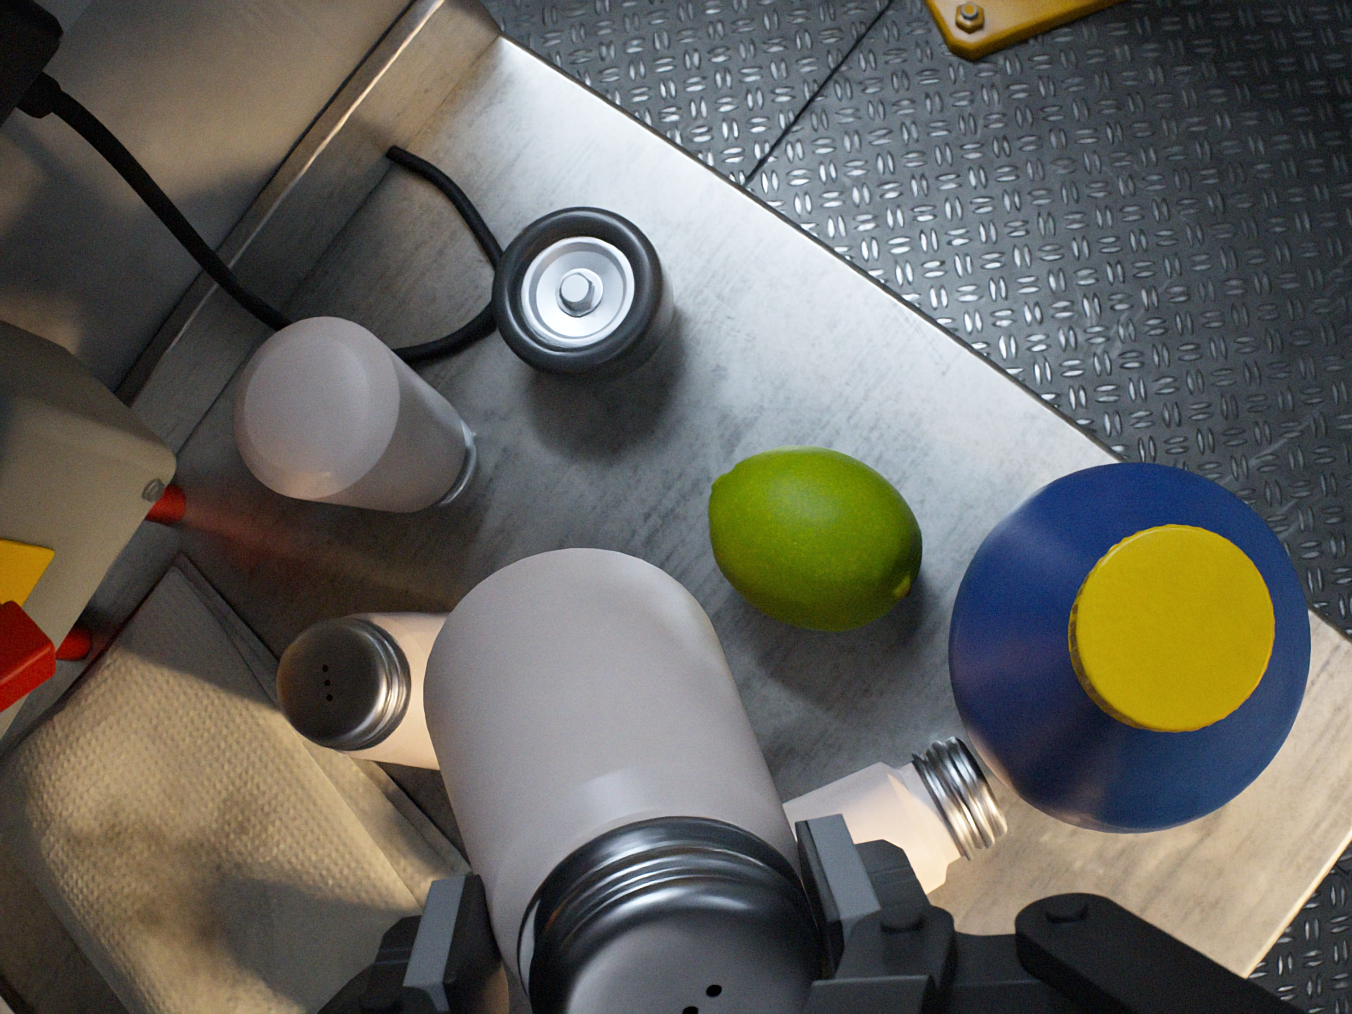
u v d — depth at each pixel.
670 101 1.492
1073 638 0.289
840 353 0.524
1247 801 0.476
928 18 1.449
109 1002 0.551
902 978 0.145
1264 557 0.330
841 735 0.507
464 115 0.566
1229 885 0.473
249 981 0.526
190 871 0.539
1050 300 1.389
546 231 0.504
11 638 0.390
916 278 1.418
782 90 1.469
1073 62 1.413
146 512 0.460
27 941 0.562
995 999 0.159
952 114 1.431
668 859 0.185
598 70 1.513
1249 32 1.379
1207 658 0.271
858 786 0.467
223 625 0.553
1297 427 1.325
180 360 0.534
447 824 0.531
